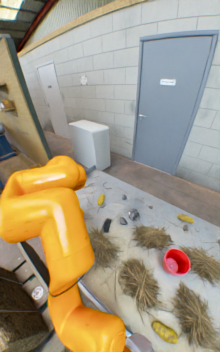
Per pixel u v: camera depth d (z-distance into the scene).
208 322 0.338
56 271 0.177
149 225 0.707
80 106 2.907
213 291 0.443
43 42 2.457
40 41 2.490
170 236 0.637
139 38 1.484
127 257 0.575
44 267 0.744
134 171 2.465
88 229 0.672
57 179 0.288
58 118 3.789
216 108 1.416
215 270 0.471
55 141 3.843
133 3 1.250
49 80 3.084
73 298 0.239
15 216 0.176
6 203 0.186
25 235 0.186
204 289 0.453
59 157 0.346
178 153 2.055
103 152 2.239
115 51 1.764
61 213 0.199
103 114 2.611
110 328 0.169
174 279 0.494
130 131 2.425
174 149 2.063
